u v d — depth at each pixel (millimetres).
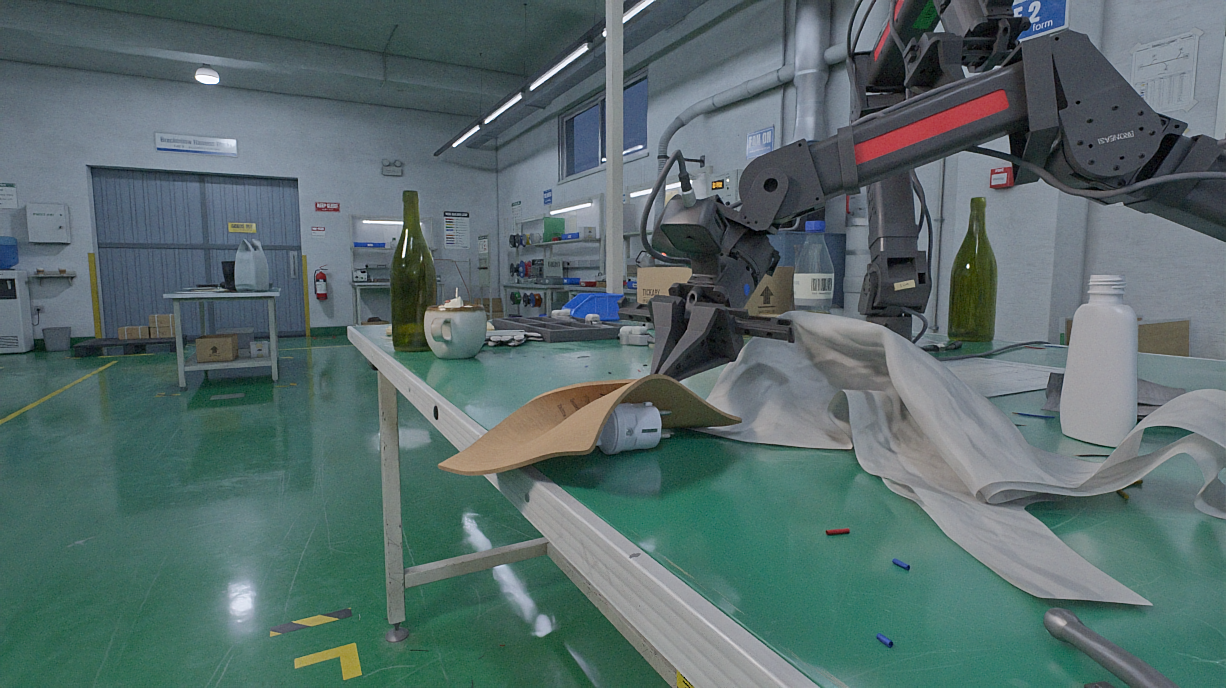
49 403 4401
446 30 6302
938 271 3372
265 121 8416
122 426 3732
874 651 222
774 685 208
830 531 320
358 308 8510
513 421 501
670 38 5514
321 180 8809
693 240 514
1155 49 2496
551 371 852
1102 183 471
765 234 589
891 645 225
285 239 8900
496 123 8334
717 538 317
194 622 1634
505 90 7645
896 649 224
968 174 2935
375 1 5623
